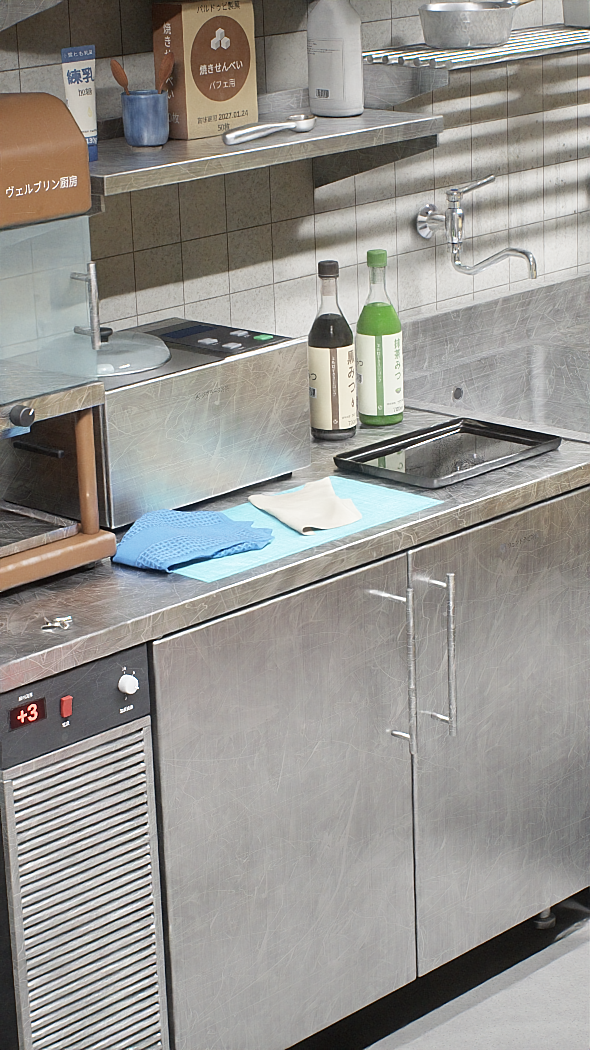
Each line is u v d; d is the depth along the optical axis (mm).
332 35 3719
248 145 3499
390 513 3359
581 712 3683
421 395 4143
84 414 3118
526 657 3558
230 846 3171
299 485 3515
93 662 2942
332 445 3722
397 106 4074
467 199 4246
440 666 3417
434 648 3400
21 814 2905
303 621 3193
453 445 3675
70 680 2921
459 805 3507
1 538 3156
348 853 3346
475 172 4249
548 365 4339
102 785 2993
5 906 3012
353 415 3750
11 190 2940
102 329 3400
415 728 3332
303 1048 3540
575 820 3724
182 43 3531
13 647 2888
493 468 3545
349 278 4066
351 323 4090
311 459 3648
